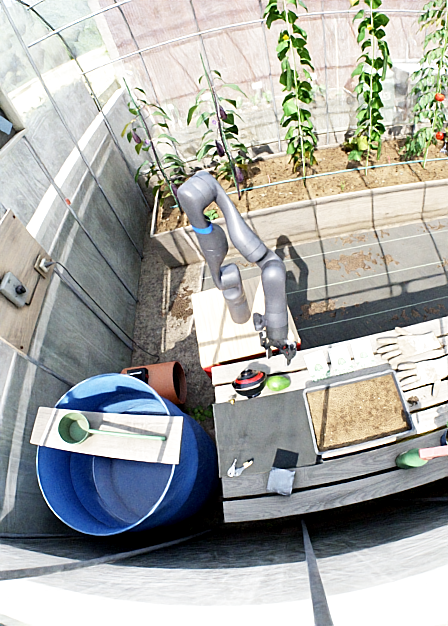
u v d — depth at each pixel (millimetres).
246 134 3491
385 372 962
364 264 2189
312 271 2257
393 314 1899
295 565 723
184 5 2534
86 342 1755
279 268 823
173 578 691
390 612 363
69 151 2339
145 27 2689
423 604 353
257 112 3262
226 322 1376
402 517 1076
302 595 445
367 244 2299
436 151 2319
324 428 927
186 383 1951
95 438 916
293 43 1524
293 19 1377
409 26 2666
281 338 934
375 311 1945
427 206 2232
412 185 2057
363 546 774
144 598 486
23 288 1076
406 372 979
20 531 865
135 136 1787
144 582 643
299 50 1528
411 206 2230
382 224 2383
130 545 1306
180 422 898
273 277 821
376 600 386
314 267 2279
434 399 912
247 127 3414
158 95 3409
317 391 1007
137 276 2652
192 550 1162
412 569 428
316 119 3357
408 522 934
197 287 2418
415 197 2154
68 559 849
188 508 1039
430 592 364
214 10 2612
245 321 1344
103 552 1063
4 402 960
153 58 3014
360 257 2234
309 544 602
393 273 2086
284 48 1507
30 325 1161
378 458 856
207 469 1144
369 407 929
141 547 1253
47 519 1027
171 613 442
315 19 2714
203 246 935
